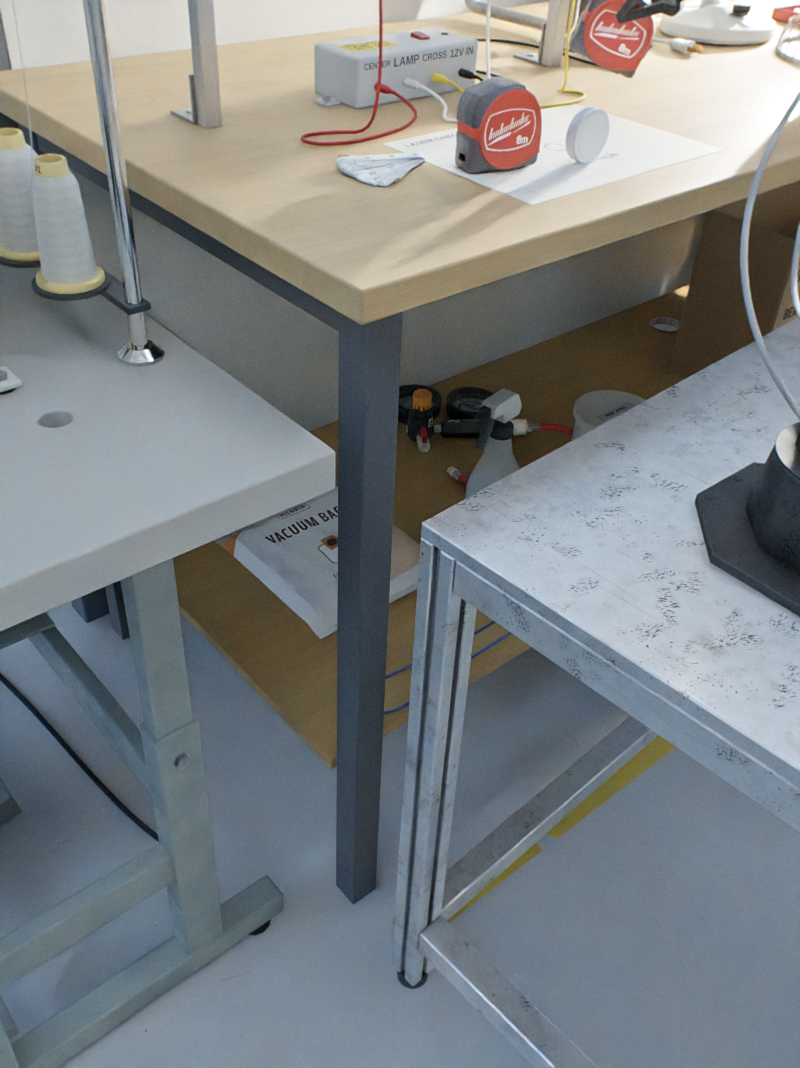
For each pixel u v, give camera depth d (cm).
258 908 128.7
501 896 137.1
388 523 98.3
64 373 93.0
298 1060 119.0
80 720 158.9
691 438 96.3
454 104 119.8
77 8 125.5
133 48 132.2
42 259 92.0
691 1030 123.8
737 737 67.3
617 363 209.0
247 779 151.0
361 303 77.5
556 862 141.7
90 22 78.1
